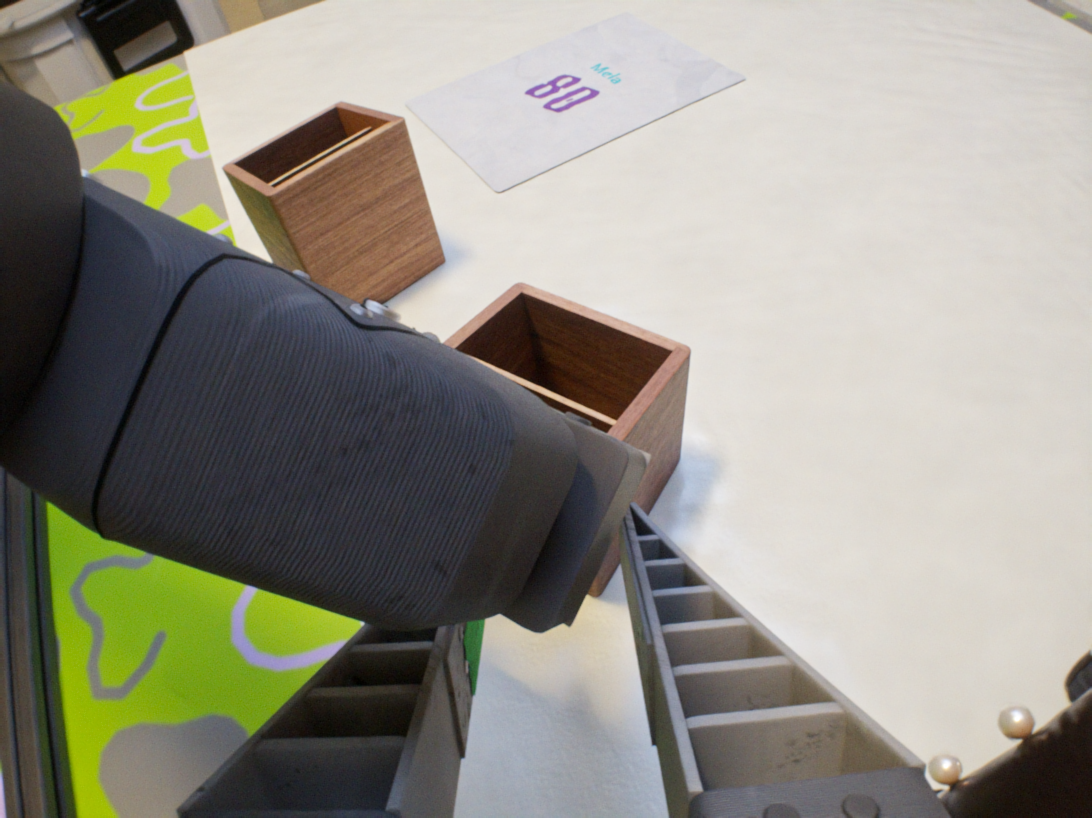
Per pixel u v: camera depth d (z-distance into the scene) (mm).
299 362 70
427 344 81
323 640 290
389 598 76
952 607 272
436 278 410
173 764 263
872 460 315
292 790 105
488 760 256
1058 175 419
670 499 313
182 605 304
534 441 82
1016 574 276
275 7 2121
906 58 511
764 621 277
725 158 453
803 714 101
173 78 609
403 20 619
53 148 70
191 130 547
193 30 1396
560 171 459
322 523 73
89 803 255
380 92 544
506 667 276
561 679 272
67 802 250
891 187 423
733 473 318
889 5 564
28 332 67
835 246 396
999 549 283
